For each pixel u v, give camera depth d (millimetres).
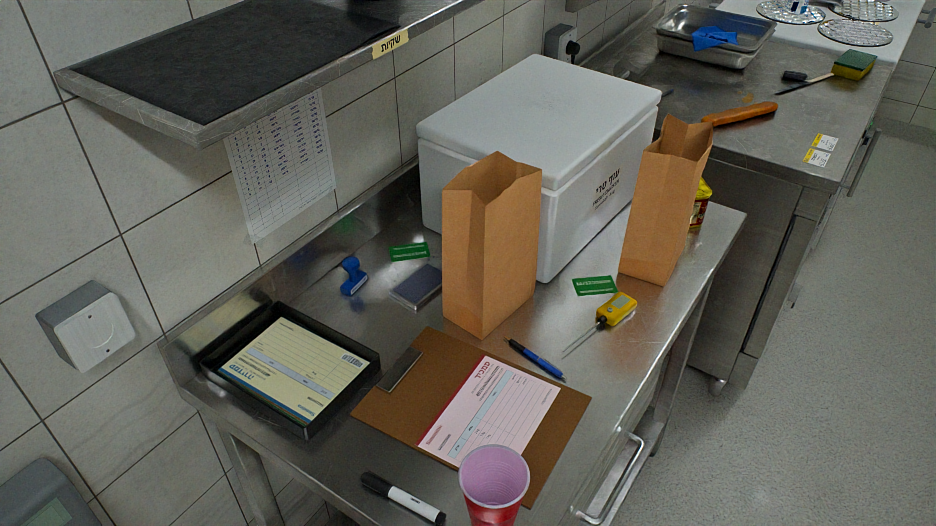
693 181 1125
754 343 1953
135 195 918
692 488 1946
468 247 1094
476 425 1034
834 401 2184
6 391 866
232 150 1029
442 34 1376
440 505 936
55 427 948
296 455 998
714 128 1747
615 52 2085
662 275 1263
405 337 1181
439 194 1335
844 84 1942
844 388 2225
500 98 1348
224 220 1069
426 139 1273
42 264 843
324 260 1289
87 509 937
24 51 736
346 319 1215
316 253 1260
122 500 1108
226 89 725
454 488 956
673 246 1214
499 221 1052
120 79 745
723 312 1953
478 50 1513
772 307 1851
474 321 1168
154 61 781
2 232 788
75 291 889
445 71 1434
